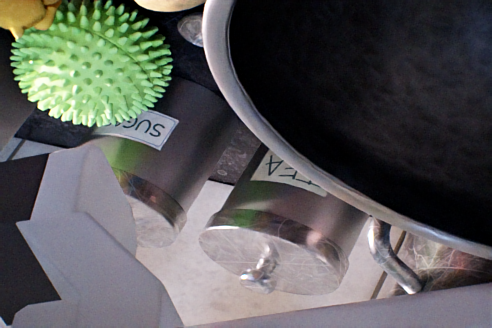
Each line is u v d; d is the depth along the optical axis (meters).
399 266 0.568
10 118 0.714
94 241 0.112
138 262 0.107
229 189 0.810
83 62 0.602
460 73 0.521
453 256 0.583
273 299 0.746
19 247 0.123
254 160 0.680
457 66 0.520
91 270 0.107
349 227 0.654
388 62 0.512
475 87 0.523
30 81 0.626
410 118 0.519
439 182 0.516
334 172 0.491
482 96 0.523
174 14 0.638
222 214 0.649
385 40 0.508
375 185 0.501
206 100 0.695
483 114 0.524
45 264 0.117
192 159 0.680
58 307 0.103
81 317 0.101
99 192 0.129
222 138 0.705
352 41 0.500
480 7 0.508
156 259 0.781
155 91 0.643
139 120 0.677
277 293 0.749
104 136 0.675
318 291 0.674
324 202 0.645
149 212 0.657
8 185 0.127
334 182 0.490
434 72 0.520
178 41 0.662
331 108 0.502
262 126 0.466
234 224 0.635
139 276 0.105
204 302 0.753
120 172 0.652
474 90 0.523
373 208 0.496
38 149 0.861
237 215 0.640
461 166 0.520
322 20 0.486
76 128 0.821
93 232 0.114
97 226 0.115
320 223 0.639
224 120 0.704
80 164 0.127
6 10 0.578
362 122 0.511
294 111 0.487
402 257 0.619
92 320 0.101
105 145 0.669
